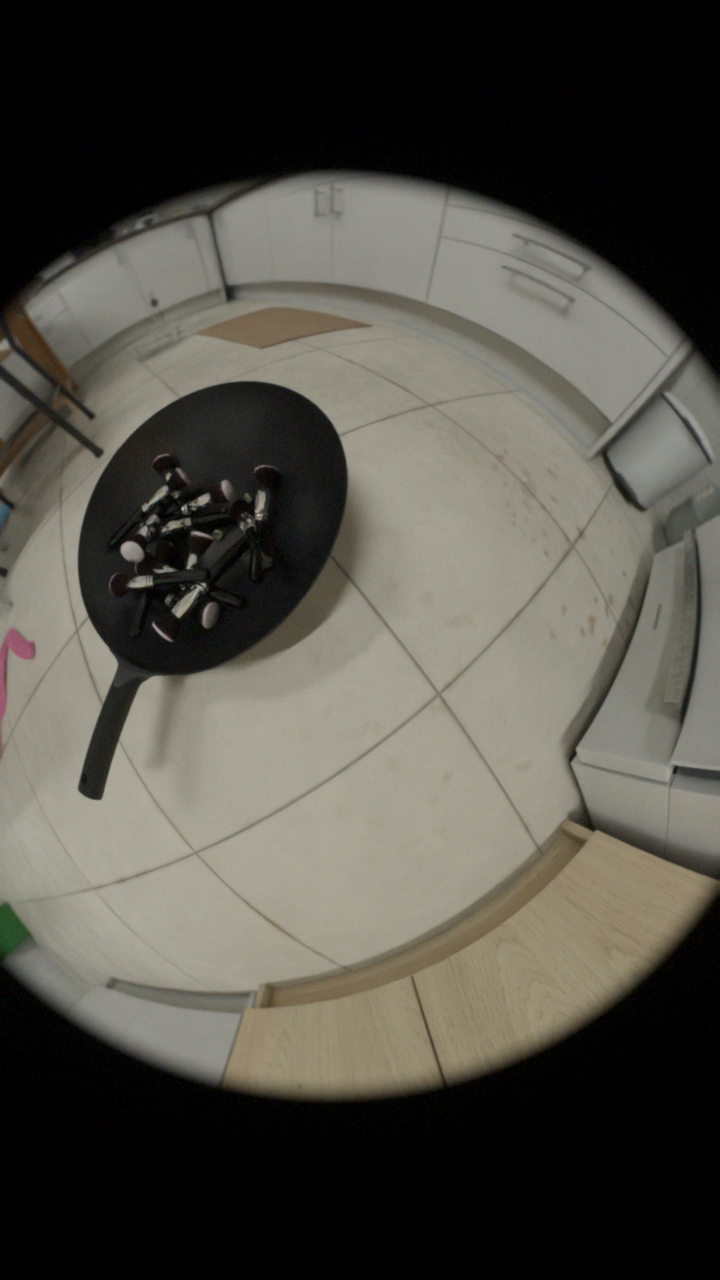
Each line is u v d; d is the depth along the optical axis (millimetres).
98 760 171
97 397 471
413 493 339
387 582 315
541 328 183
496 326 271
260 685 295
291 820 268
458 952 147
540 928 107
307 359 423
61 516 353
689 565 134
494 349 371
